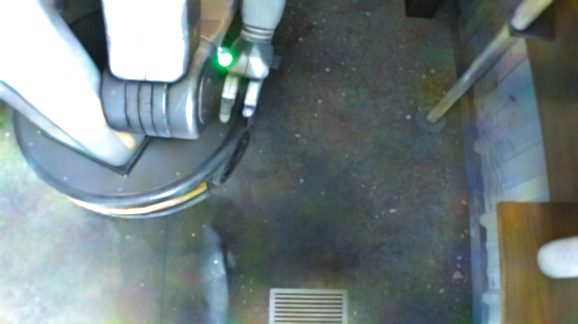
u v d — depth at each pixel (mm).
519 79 1063
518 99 1070
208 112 522
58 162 1032
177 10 400
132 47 424
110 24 410
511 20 834
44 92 622
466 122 1342
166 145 1052
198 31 468
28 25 512
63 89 652
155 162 1040
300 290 1226
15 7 475
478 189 1258
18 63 537
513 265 666
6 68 535
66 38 598
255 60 861
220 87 1095
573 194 781
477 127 1309
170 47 423
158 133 489
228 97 910
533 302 651
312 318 1206
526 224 684
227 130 1066
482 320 1159
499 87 1171
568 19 789
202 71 470
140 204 1029
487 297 1147
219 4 706
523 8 784
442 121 1367
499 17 1157
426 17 1465
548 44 864
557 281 661
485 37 1242
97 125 804
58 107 677
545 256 650
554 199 844
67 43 605
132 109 459
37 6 509
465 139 1348
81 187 1018
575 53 773
